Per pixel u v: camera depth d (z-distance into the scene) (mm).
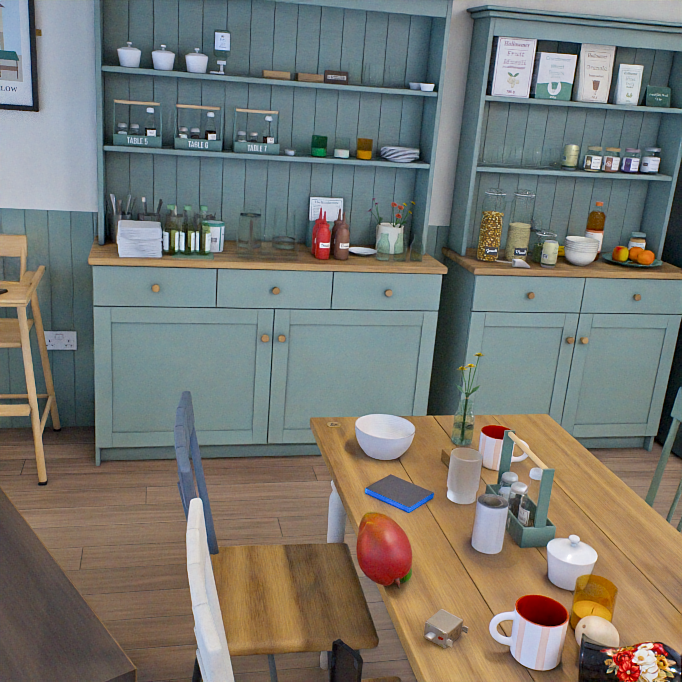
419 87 3532
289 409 3559
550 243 3594
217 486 3377
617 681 1264
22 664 1714
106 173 3489
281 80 3347
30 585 1965
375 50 3562
